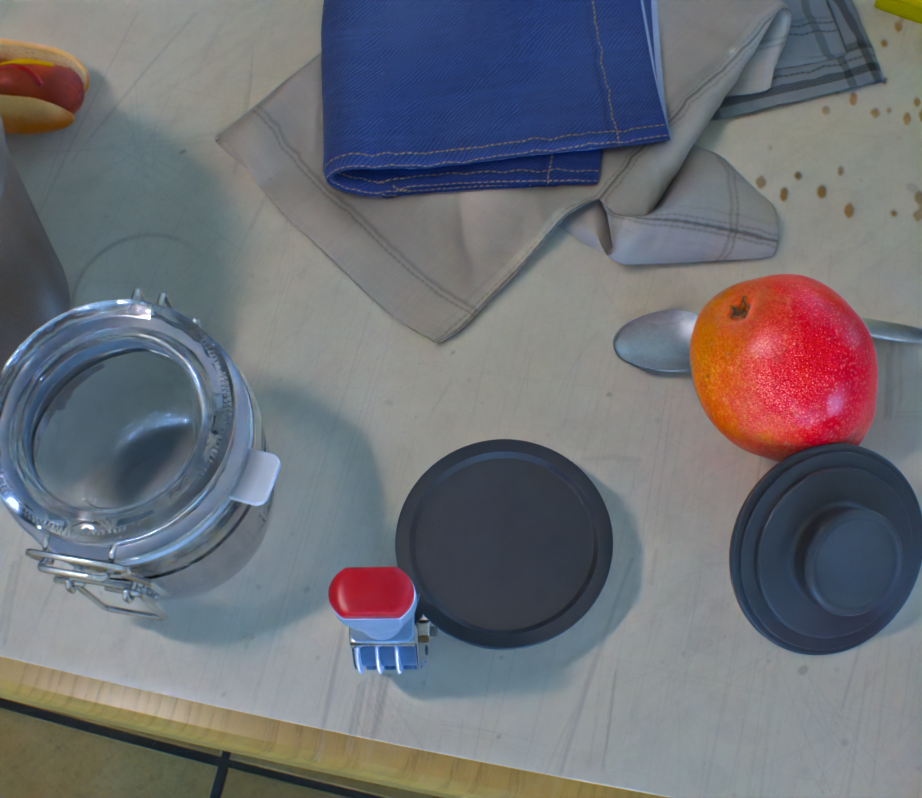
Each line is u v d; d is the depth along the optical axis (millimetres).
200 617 510
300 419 542
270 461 443
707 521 524
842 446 489
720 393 491
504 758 489
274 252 572
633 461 534
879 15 622
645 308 560
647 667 502
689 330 554
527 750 490
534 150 566
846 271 567
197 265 570
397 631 440
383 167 563
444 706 497
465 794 487
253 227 577
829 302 483
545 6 596
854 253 570
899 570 478
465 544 498
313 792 1207
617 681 500
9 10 627
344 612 409
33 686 500
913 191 583
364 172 574
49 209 582
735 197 562
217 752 1221
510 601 490
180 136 596
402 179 574
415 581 491
